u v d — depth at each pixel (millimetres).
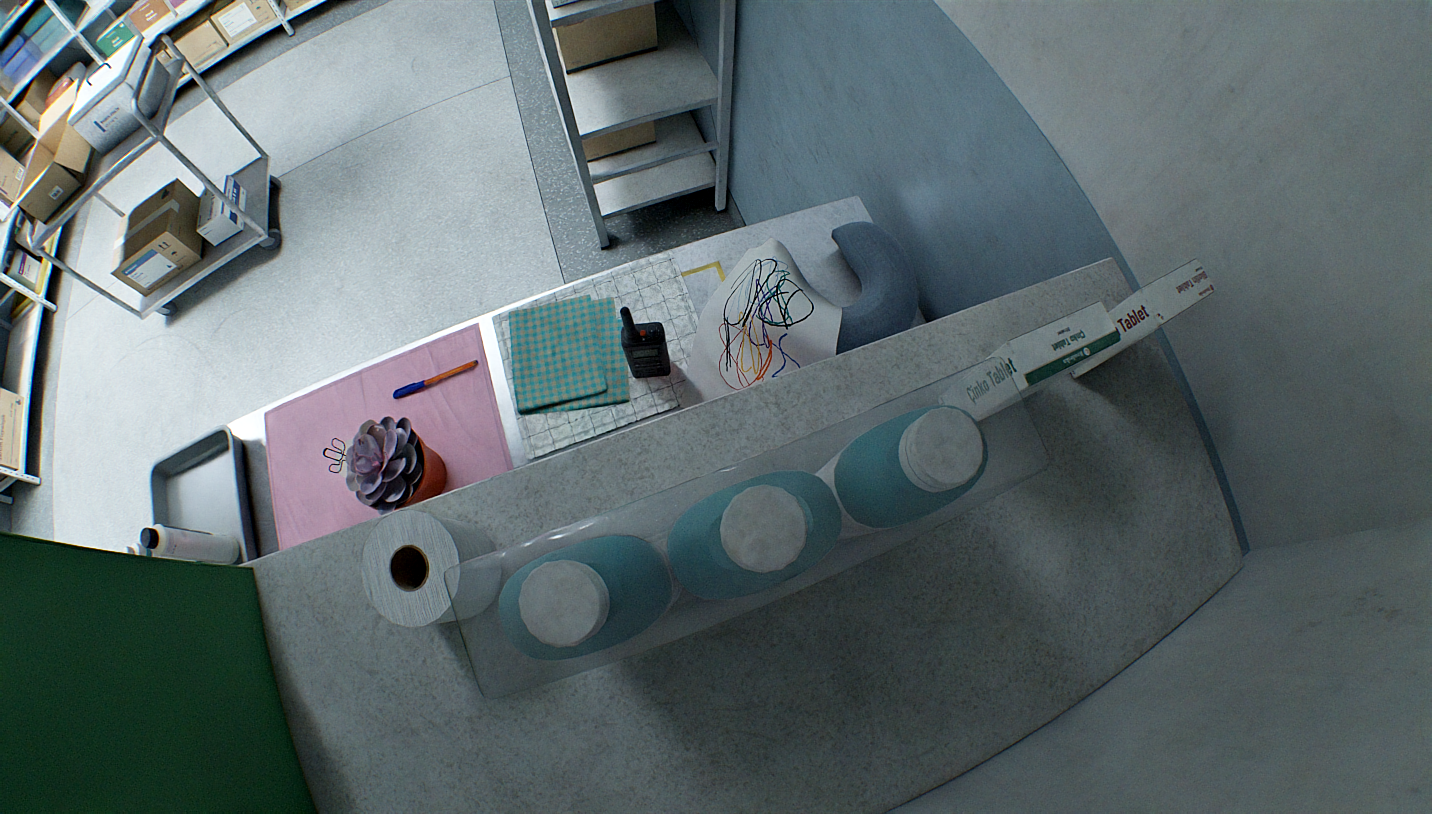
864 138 883
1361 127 184
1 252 1399
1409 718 92
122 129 1096
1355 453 252
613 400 789
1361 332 232
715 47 1417
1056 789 245
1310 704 159
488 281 1835
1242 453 374
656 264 861
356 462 629
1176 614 345
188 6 1790
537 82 2125
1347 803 89
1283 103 239
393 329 1781
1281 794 125
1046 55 453
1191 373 419
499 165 1987
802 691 337
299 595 344
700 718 331
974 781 302
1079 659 338
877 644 346
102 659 174
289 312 1801
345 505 743
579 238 1886
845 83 865
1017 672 338
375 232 1901
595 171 1806
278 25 2399
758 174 1489
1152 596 350
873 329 746
